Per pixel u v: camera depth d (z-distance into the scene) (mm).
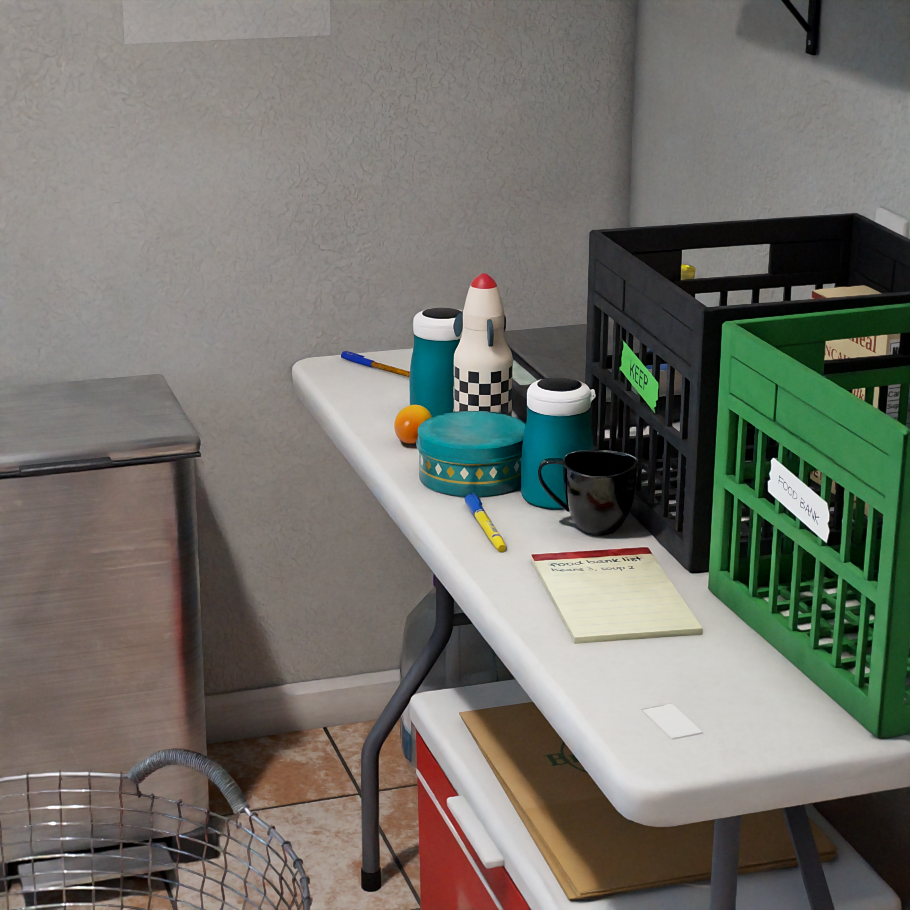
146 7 2817
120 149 2873
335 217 3007
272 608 3194
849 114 2454
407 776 3135
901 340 2021
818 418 1756
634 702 1777
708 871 2177
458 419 2305
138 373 2994
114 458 2652
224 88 2890
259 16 2870
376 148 2990
